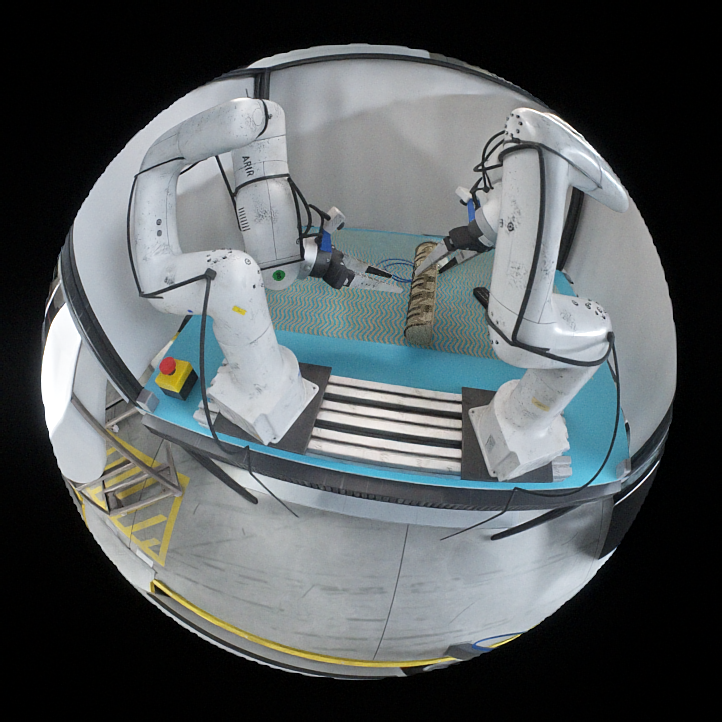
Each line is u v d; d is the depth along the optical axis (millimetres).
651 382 370
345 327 675
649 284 361
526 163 146
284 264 365
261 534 1116
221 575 941
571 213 721
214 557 1001
